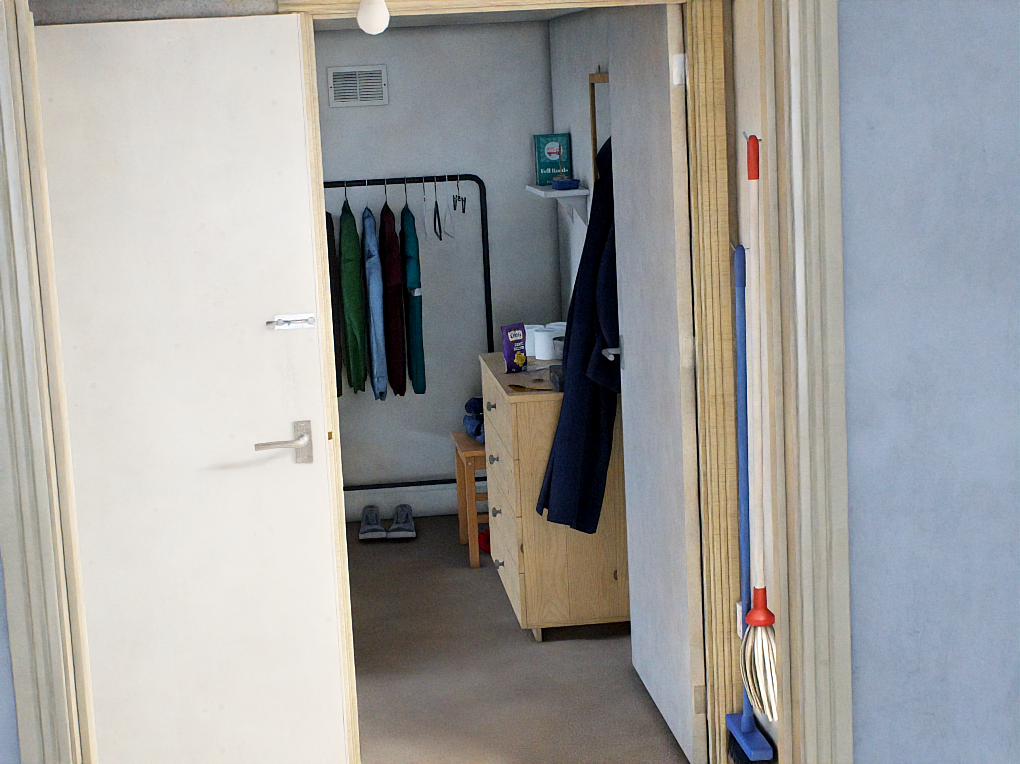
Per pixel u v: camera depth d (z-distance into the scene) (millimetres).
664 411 4949
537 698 5527
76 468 4341
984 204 2343
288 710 4484
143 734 4454
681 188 4635
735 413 4625
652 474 5193
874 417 2369
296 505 4411
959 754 2451
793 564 2399
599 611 6077
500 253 7823
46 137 4220
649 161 4927
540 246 7837
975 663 2435
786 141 2303
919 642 2421
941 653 2427
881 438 2374
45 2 4295
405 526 7543
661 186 4784
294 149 4285
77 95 4214
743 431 4456
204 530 4396
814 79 2281
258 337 4341
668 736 5155
